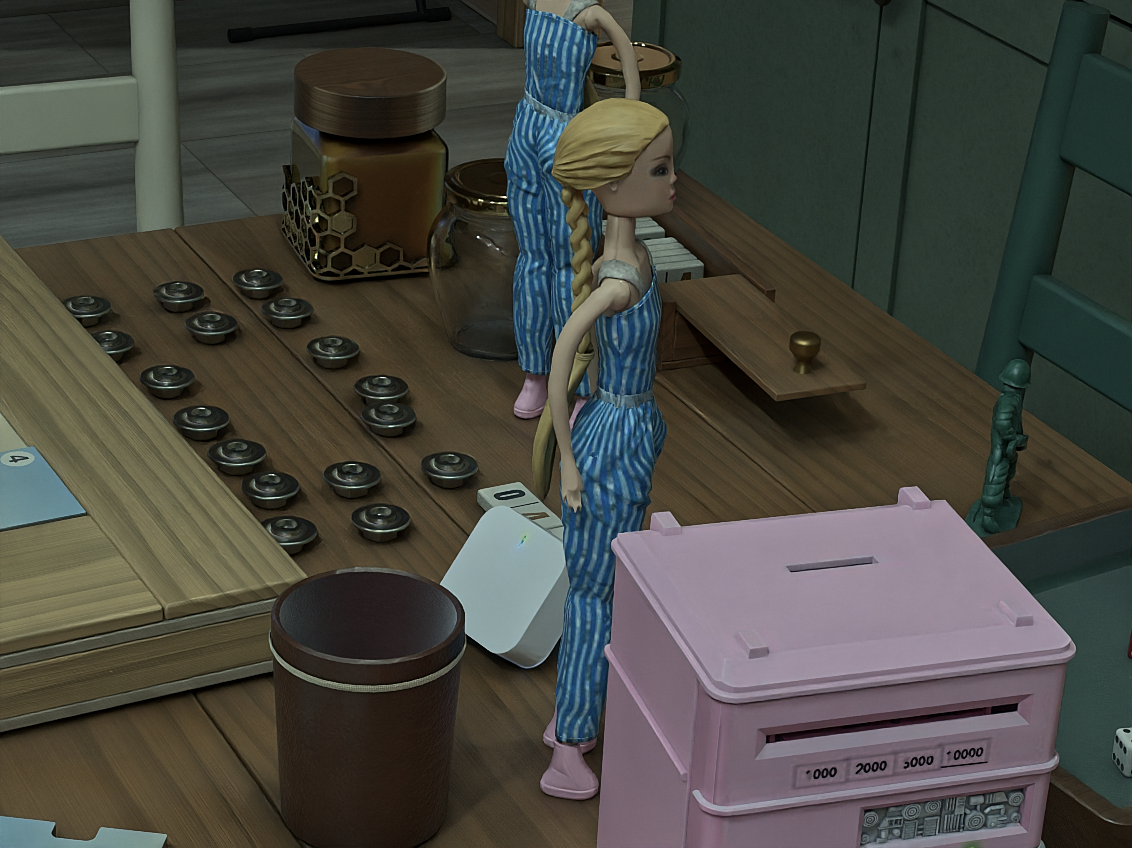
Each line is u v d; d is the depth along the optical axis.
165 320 1.542
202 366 1.490
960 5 2.533
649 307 1.046
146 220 1.920
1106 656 1.247
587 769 1.134
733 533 0.953
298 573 1.195
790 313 1.596
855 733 0.896
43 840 1.077
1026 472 1.428
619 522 1.072
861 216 2.739
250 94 4.083
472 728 1.181
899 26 2.626
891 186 2.682
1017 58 2.479
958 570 0.938
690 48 3.005
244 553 1.208
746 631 0.888
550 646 1.218
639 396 1.061
